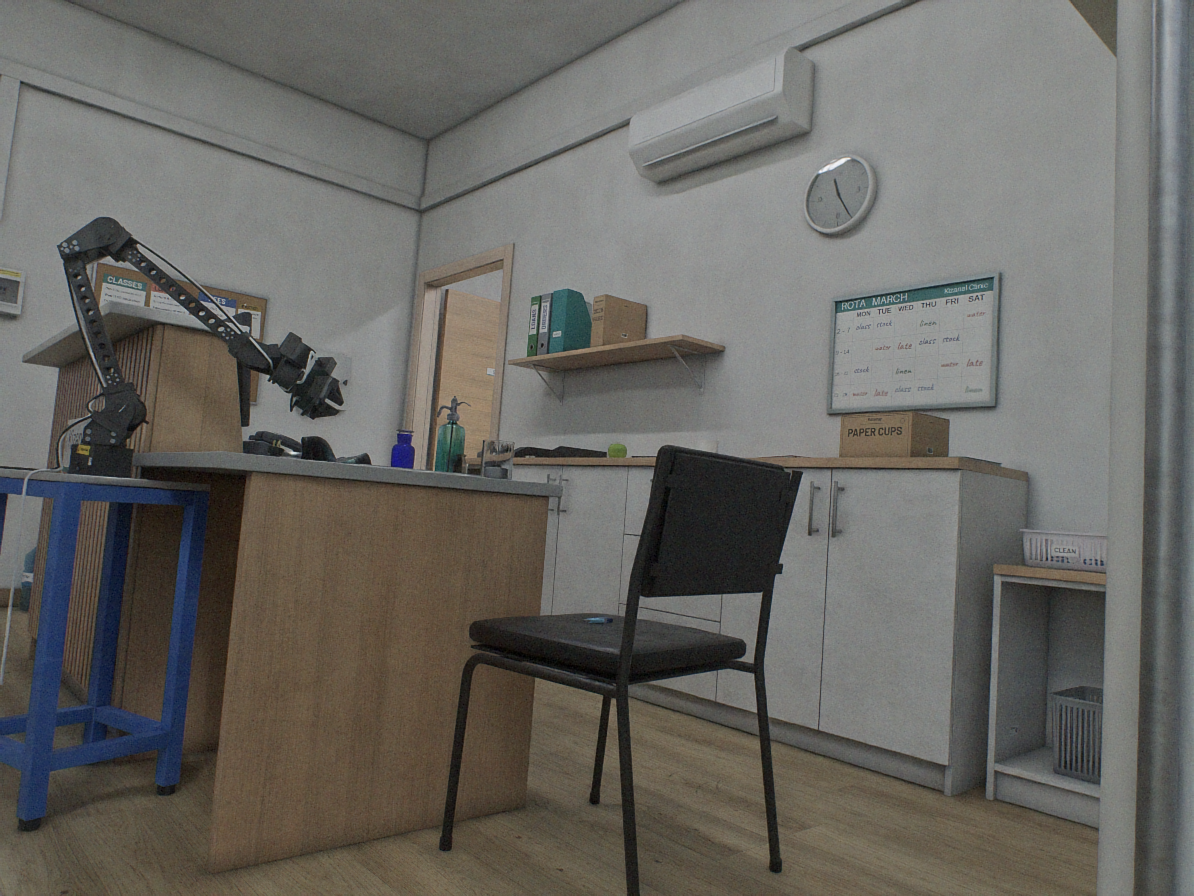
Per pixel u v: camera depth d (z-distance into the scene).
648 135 3.769
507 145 5.014
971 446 2.737
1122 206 0.279
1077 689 2.304
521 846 1.696
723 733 2.724
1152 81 0.259
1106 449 2.439
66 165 4.349
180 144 4.718
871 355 3.038
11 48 4.193
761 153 3.536
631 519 3.210
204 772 1.989
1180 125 0.252
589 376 4.217
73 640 2.425
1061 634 2.450
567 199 4.513
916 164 2.993
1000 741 2.248
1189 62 0.262
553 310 4.062
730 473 1.546
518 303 4.750
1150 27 0.273
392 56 4.688
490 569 1.866
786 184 3.420
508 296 4.812
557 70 4.712
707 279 3.689
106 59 4.475
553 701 3.004
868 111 3.166
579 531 3.428
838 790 2.211
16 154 4.204
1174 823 0.236
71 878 1.413
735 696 2.757
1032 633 2.395
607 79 4.368
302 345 1.976
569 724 2.697
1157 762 0.238
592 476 3.405
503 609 1.888
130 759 2.030
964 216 2.839
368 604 1.673
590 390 4.199
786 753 2.537
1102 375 2.468
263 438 2.353
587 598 3.348
